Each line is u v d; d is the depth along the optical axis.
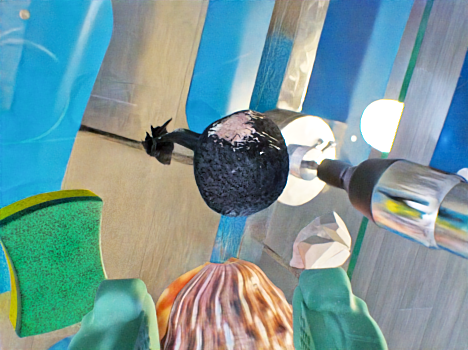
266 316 0.404
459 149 0.860
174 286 0.430
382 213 0.343
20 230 0.329
